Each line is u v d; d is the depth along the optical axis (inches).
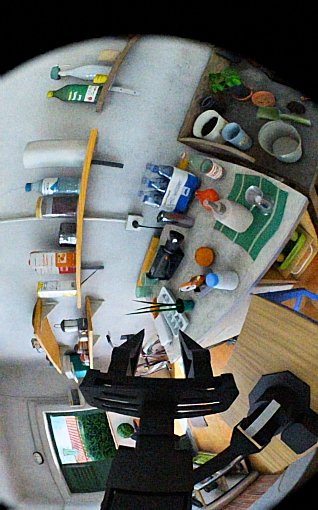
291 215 9.43
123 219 30.08
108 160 20.78
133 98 12.10
